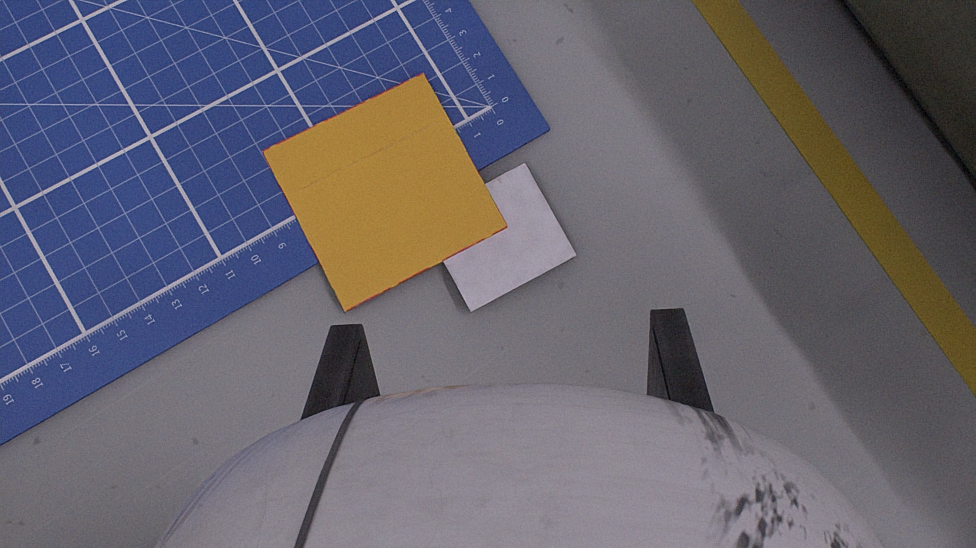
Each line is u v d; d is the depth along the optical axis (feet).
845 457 0.862
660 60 0.924
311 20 0.885
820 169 0.917
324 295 0.841
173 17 0.871
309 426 0.225
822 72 0.940
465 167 0.862
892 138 0.933
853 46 0.950
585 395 0.216
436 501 0.180
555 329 0.857
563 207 0.882
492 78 0.893
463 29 0.900
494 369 0.844
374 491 0.187
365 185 0.851
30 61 0.848
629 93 0.913
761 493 0.192
